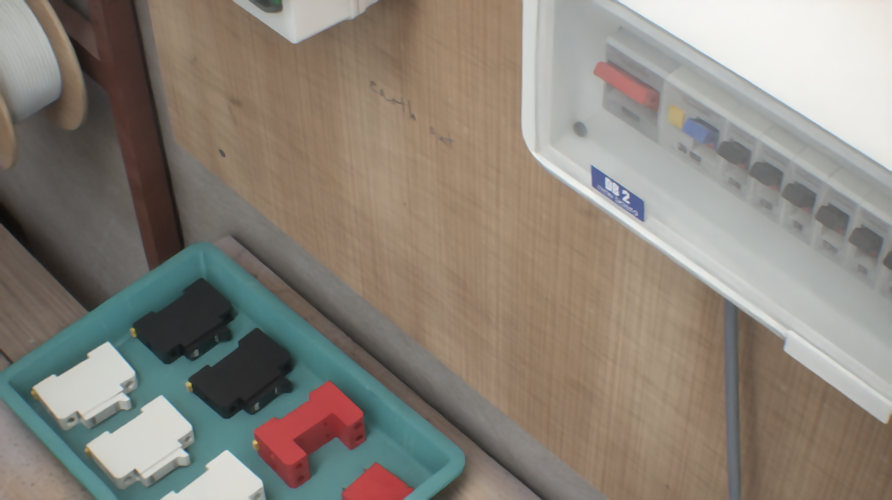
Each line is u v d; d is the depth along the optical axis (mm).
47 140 1814
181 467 1318
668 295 913
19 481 1314
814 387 849
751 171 654
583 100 706
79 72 1452
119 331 1411
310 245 1272
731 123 636
